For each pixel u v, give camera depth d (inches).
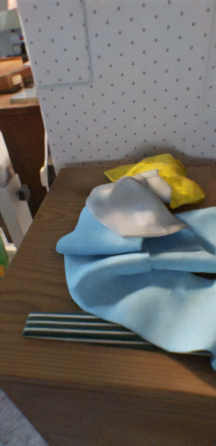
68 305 13.65
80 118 25.72
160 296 12.97
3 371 11.34
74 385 10.87
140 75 22.71
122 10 20.13
